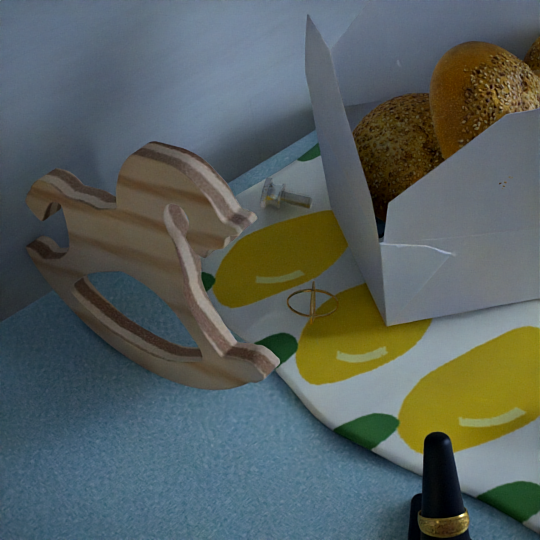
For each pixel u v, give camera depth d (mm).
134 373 486
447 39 546
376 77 546
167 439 452
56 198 448
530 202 451
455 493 375
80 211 441
